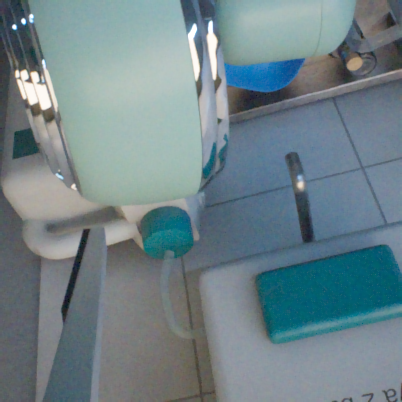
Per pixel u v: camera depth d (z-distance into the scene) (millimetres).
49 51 296
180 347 571
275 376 425
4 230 722
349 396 406
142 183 348
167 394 546
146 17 290
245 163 692
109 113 307
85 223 587
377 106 700
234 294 471
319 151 678
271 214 640
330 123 700
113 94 302
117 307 613
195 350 565
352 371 415
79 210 572
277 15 376
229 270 485
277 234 623
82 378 118
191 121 317
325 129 696
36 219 573
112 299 620
